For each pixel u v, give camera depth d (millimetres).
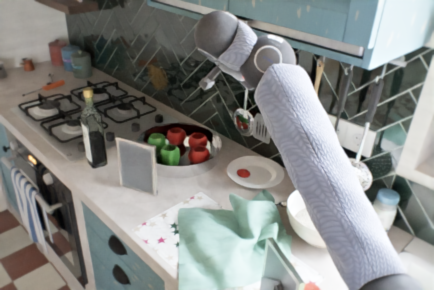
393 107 1075
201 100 1670
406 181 1119
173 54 1705
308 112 599
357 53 795
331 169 590
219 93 1575
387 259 586
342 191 586
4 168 2272
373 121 1132
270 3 877
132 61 1966
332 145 597
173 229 1162
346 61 814
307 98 602
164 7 1184
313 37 856
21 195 1753
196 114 1727
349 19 757
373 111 1051
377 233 588
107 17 1998
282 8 858
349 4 757
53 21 2313
